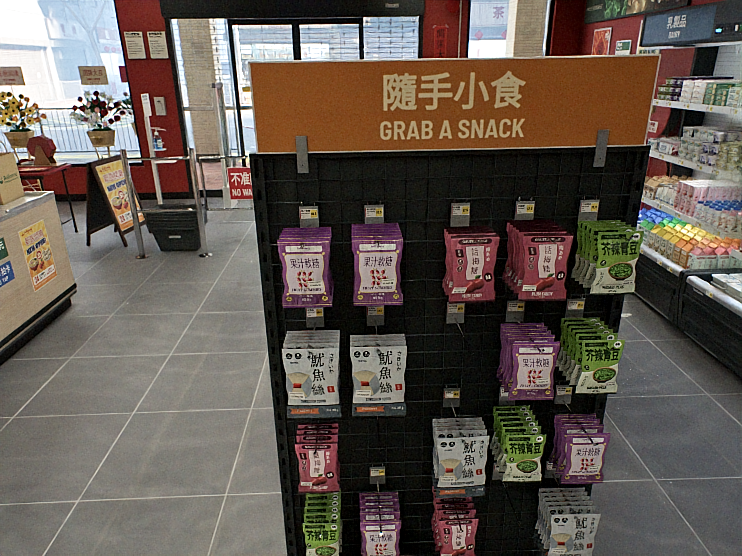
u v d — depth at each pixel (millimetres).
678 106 3862
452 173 1234
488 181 1244
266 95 1132
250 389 3038
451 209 1243
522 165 1233
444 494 1338
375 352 1188
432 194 1251
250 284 4505
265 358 3360
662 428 2668
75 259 5161
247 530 2117
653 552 2000
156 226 5209
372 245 1096
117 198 5494
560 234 1100
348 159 1215
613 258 1115
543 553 1466
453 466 1300
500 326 1384
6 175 3620
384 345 1213
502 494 1589
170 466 2463
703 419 2731
